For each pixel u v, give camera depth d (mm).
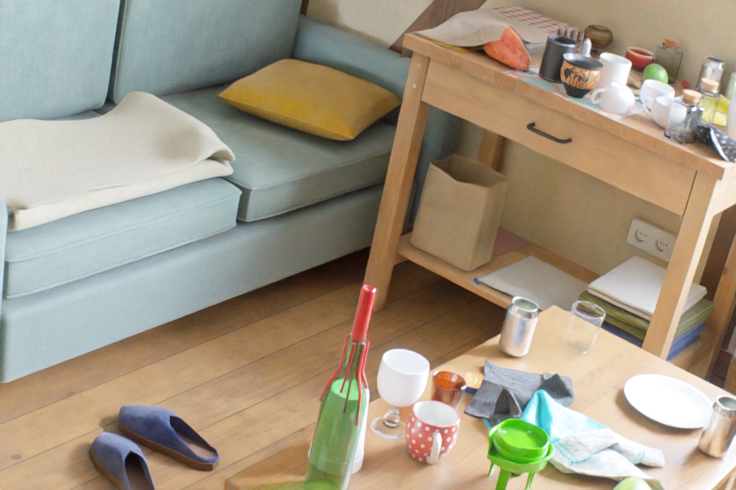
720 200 3102
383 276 3685
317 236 3593
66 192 2860
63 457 2817
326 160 3533
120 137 3282
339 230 3671
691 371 3662
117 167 3098
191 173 3156
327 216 3593
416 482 2222
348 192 3656
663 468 2405
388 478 2217
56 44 3253
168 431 2885
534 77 3270
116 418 2999
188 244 3219
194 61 3715
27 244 2759
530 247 3863
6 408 2938
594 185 3795
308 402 3233
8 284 2735
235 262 3335
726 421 2430
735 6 3389
